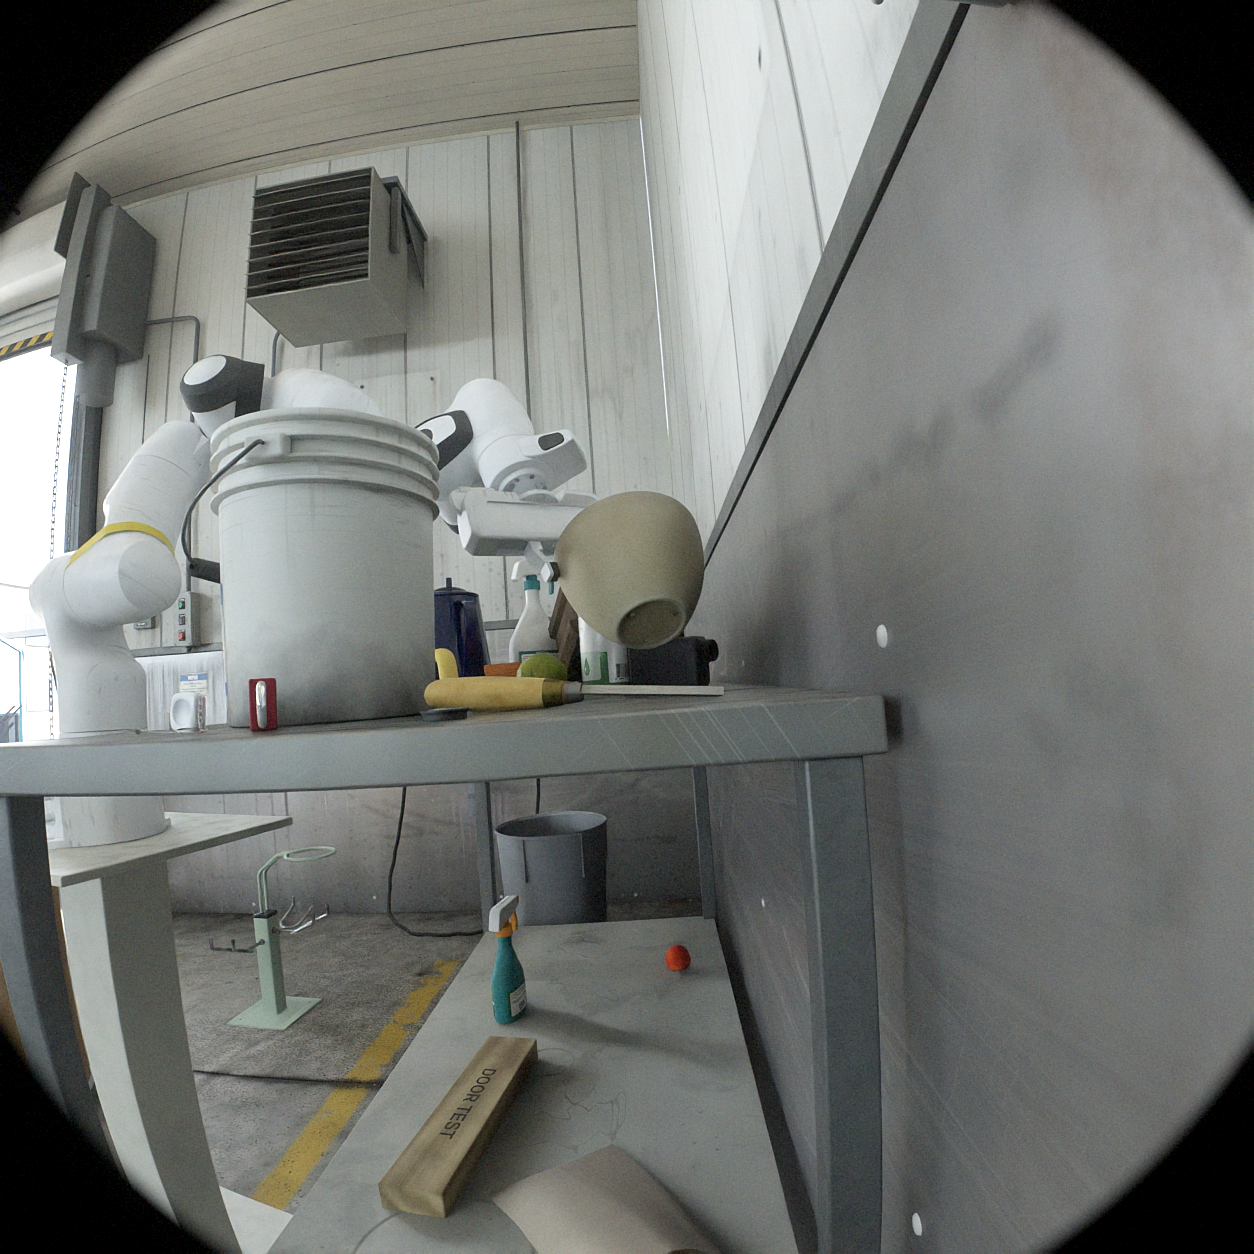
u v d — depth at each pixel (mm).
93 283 2576
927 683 340
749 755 375
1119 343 175
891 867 411
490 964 1474
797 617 631
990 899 280
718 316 1004
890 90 295
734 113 704
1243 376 132
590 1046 1096
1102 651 198
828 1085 370
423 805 2711
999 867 271
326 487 548
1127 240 163
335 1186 743
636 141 2919
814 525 543
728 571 1125
